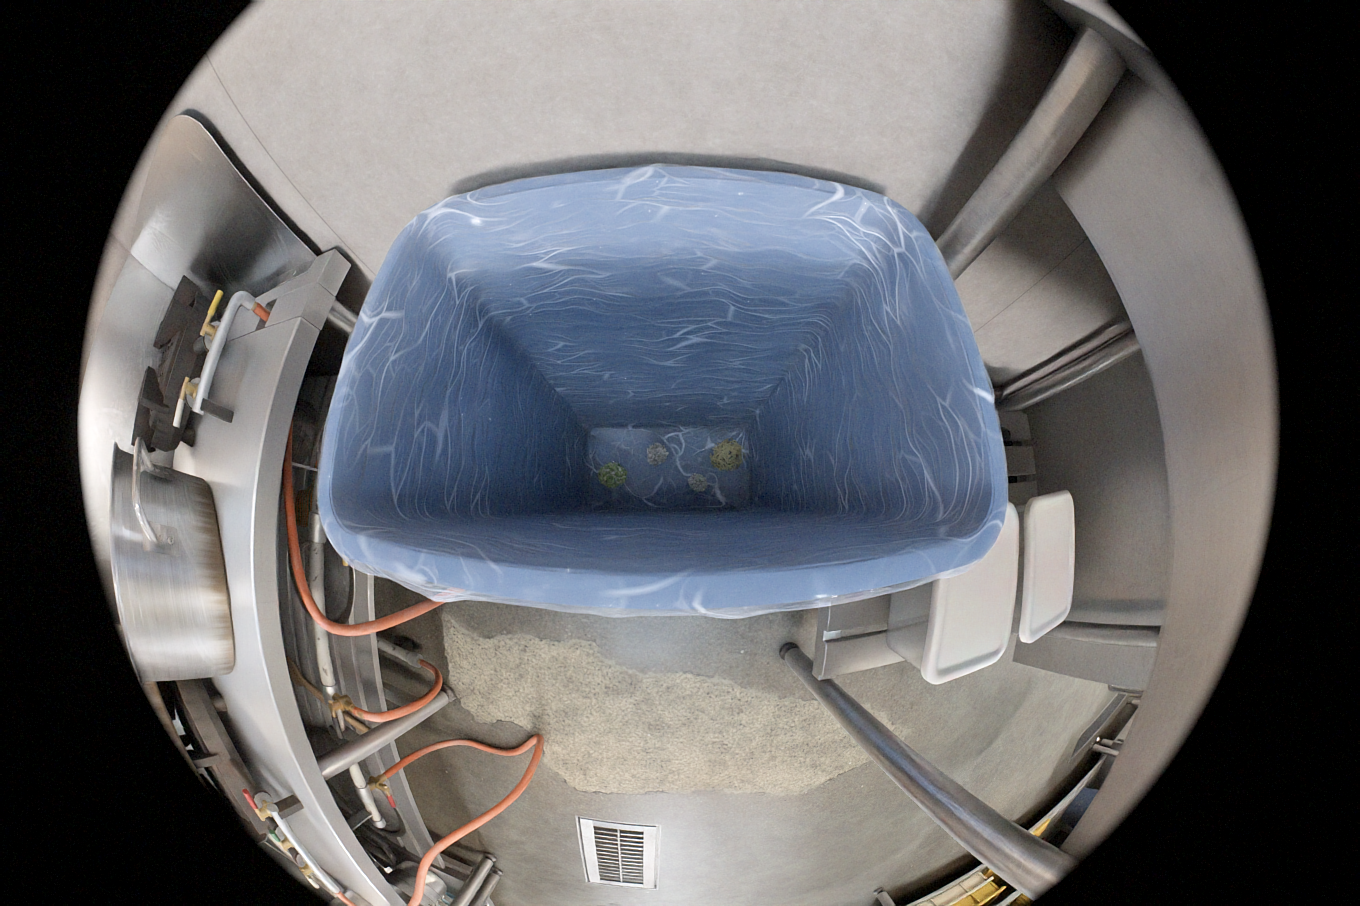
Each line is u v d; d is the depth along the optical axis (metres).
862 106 0.159
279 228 0.179
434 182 0.225
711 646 0.574
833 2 0.084
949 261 0.221
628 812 0.432
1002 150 0.141
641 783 0.466
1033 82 0.065
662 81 0.164
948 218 0.238
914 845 0.297
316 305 0.248
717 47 0.135
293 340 0.221
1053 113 0.059
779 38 0.121
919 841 0.301
